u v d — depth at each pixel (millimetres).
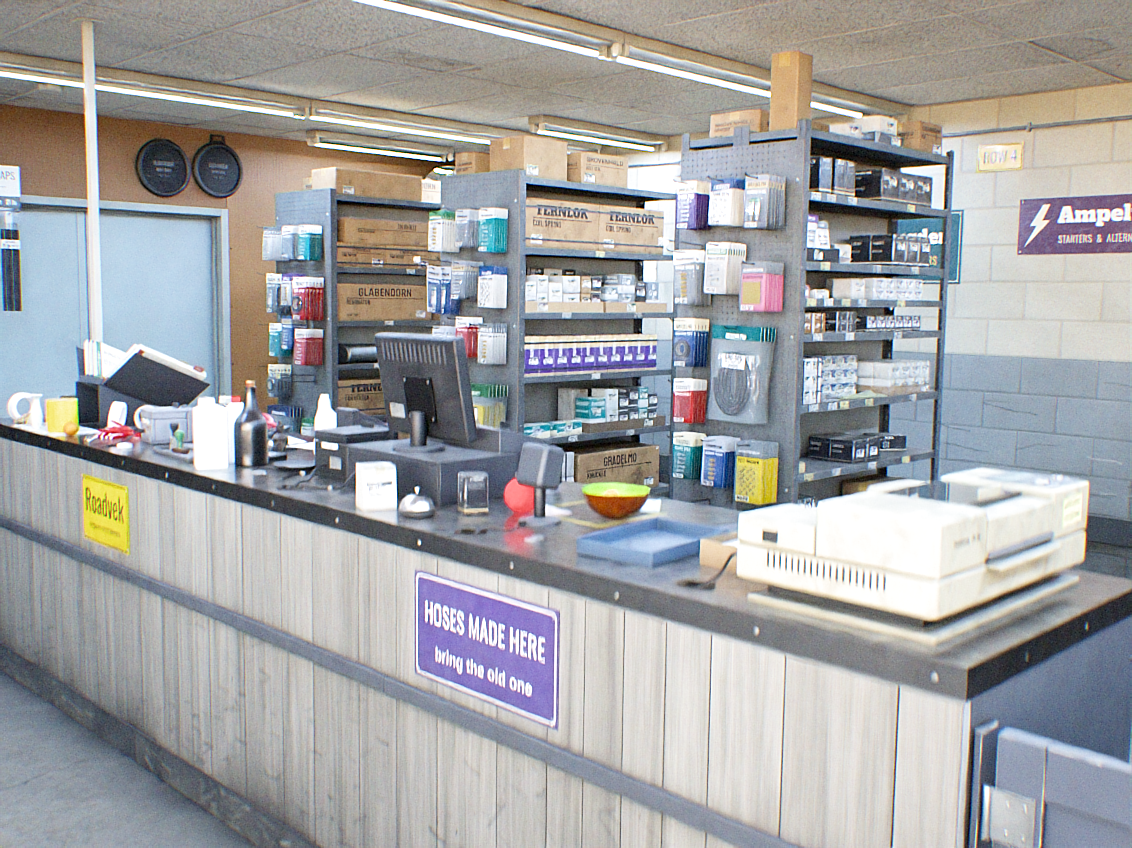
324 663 2770
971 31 4684
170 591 3353
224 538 3126
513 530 2492
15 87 6273
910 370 5111
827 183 4515
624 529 2390
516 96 6346
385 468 2700
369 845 2711
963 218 6360
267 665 3003
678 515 2691
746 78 5452
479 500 2663
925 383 5211
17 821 3226
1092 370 5916
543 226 5608
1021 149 6097
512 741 2284
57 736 3845
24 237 7064
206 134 7731
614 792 2087
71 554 3882
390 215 7226
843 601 1836
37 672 4223
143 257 7611
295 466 3343
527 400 6023
